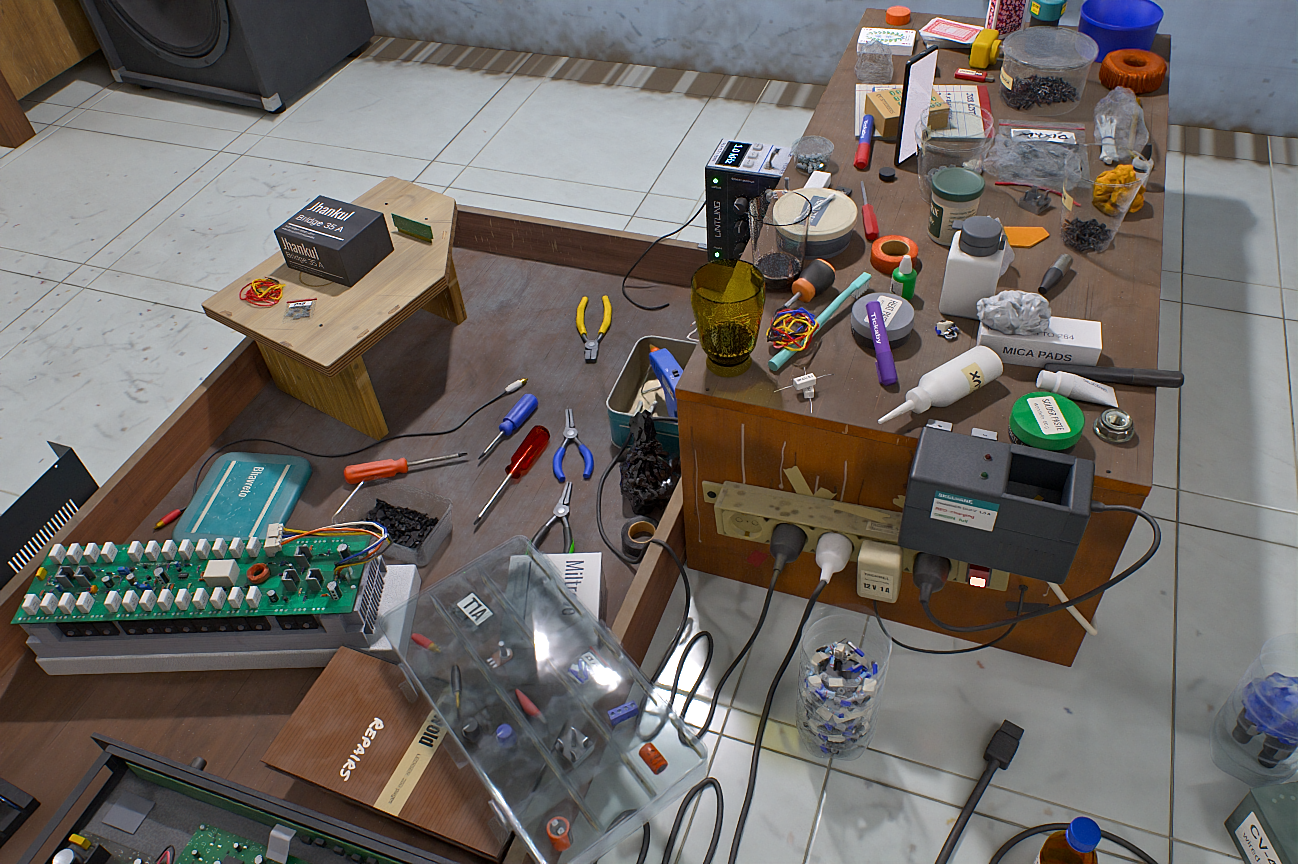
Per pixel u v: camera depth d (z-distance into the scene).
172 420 1.481
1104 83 1.543
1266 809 1.026
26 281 1.963
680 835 1.129
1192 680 1.222
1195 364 1.601
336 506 1.454
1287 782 1.128
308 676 1.259
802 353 1.167
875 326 1.122
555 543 1.381
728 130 2.196
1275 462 1.451
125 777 1.088
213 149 2.280
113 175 2.227
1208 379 1.576
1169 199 1.916
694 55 2.370
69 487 1.353
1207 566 1.334
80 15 2.476
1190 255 1.794
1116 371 1.090
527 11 2.443
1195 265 1.773
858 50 1.678
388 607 1.280
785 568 1.306
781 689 1.248
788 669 1.266
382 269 1.512
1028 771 1.155
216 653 1.248
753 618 1.322
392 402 1.600
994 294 1.159
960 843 1.104
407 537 1.390
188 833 1.040
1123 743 1.172
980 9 2.075
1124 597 1.309
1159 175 1.374
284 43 2.302
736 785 1.165
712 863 1.105
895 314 1.157
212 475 1.492
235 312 1.461
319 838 0.998
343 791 1.063
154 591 1.226
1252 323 1.659
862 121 1.486
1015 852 1.093
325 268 1.480
